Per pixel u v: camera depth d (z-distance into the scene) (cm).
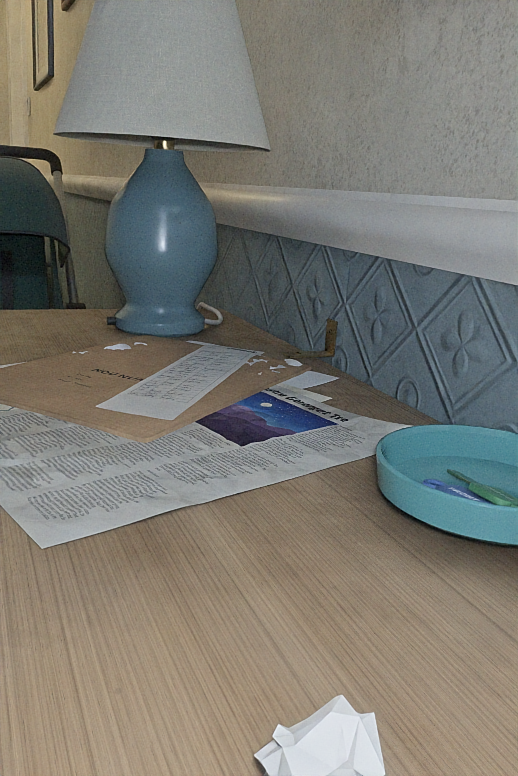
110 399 56.2
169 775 21.6
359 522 39.1
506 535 34.5
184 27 70.4
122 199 79.2
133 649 27.3
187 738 23.1
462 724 24.5
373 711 24.8
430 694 25.9
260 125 77.4
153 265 78.8
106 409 53.8
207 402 57.2
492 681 26.8
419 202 61.4
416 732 24.0
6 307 178.3
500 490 41.5
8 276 179.0
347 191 72.7
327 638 28.7
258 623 29.4
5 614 28.9
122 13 70.6
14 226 153.7
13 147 192.2
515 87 51.9
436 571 34.5
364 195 69.6
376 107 68.8
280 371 68.8
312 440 51.4
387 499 42.4
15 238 180.9
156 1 70.0
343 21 73.7
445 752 23.2
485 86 54.8
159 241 78.0
